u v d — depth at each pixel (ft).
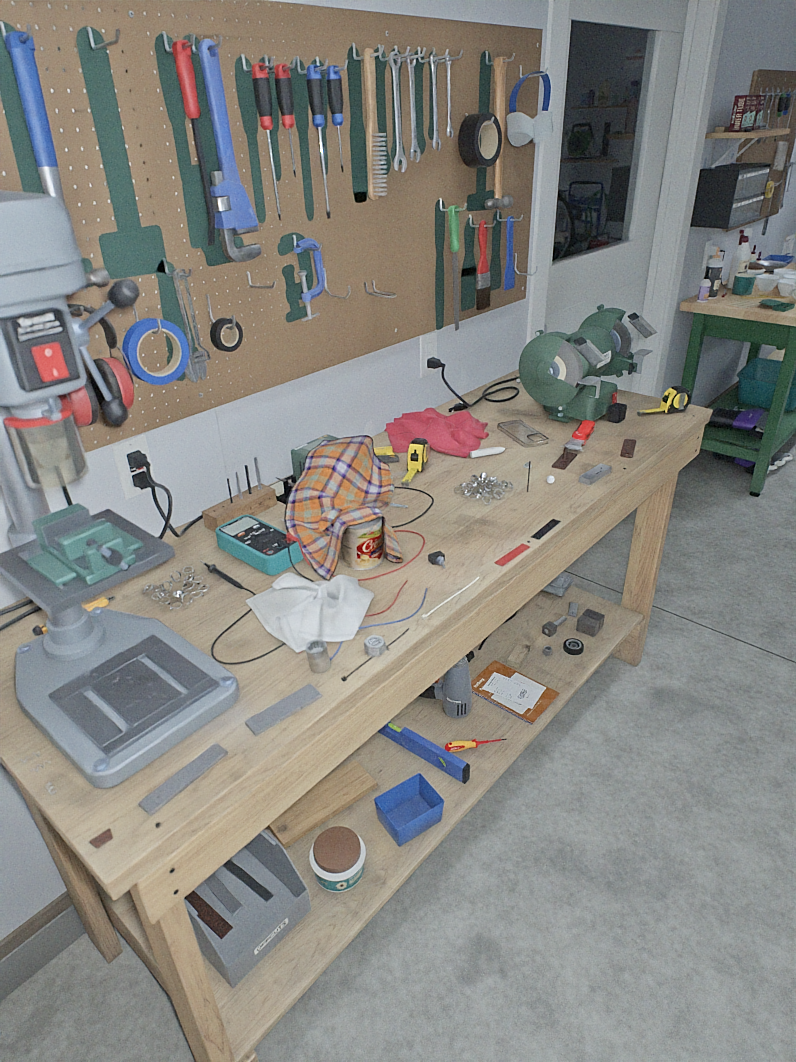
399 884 4.841
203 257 4.217
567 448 5.354
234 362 4.632
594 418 6.014
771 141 10.886
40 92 3.153
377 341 5.608
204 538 4.583
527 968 5.005
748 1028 4.637
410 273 5.643
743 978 4.903
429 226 5.633
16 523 3.127
